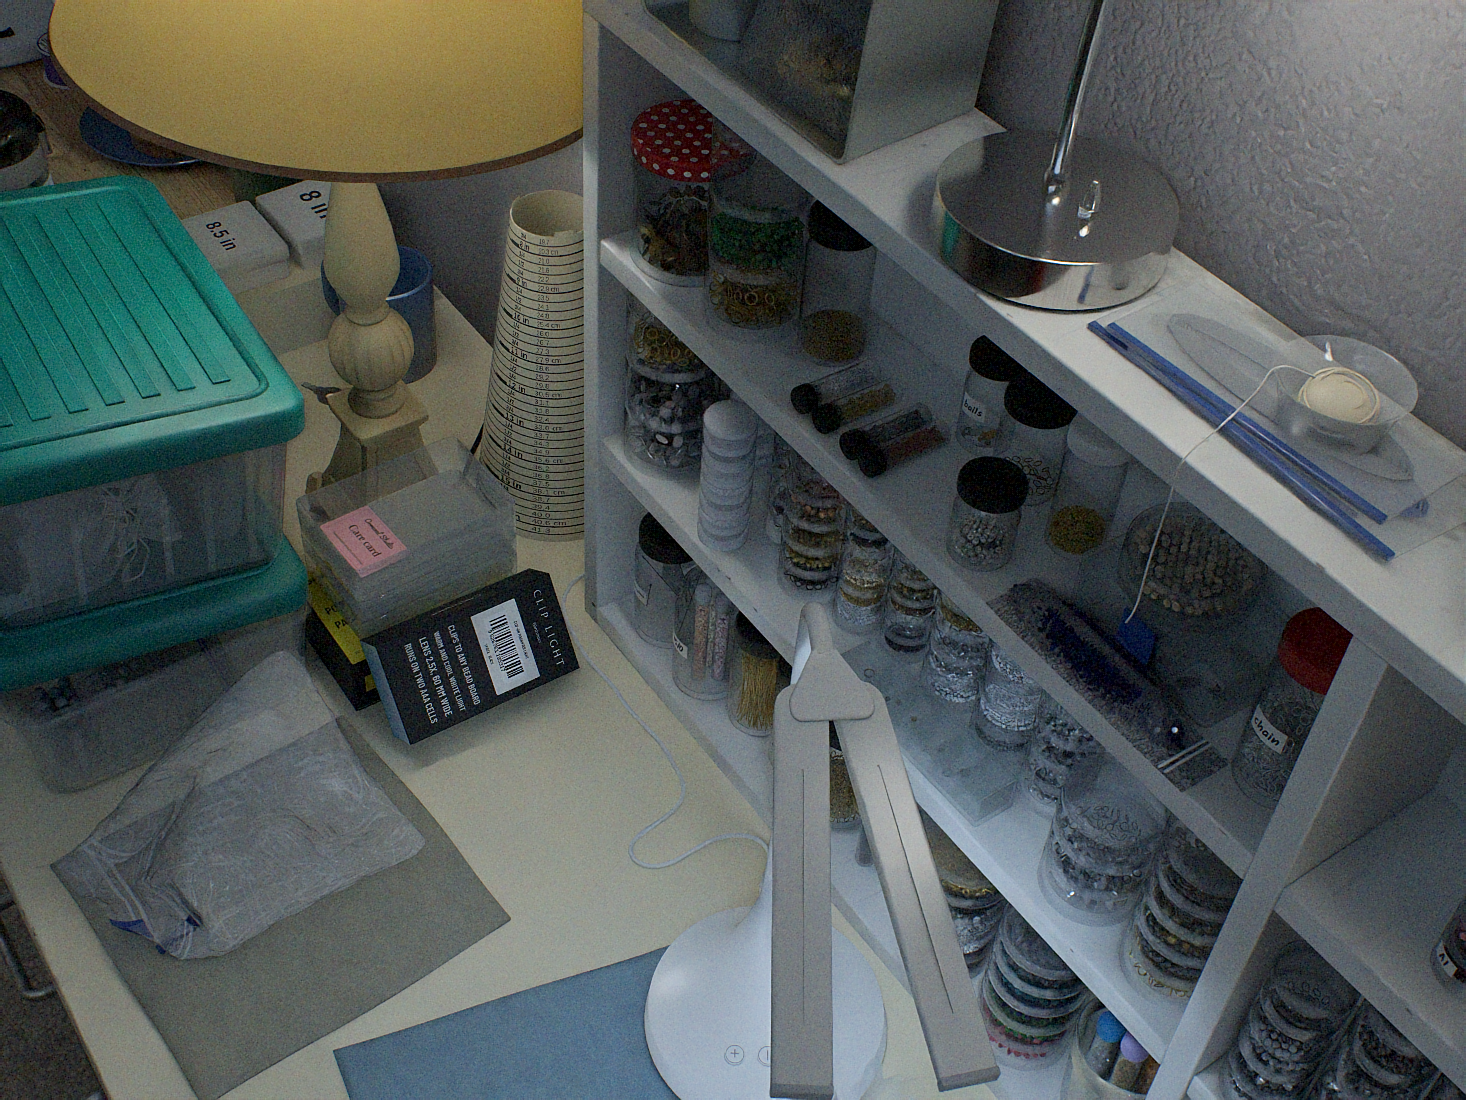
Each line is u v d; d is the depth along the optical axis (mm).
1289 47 749
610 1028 1083
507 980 1106
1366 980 741
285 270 1618
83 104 1893
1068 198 797
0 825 1168
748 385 998
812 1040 765
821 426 963
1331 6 723
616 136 1045
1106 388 743
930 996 781
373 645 1197
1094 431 858
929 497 934
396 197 1701
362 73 961
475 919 1133
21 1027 1870
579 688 1284
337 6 946
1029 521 924
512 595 1240
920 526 917
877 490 935
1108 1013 976
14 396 1080
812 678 863
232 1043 1061
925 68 850
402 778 1215
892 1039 1092
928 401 992
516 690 1248
